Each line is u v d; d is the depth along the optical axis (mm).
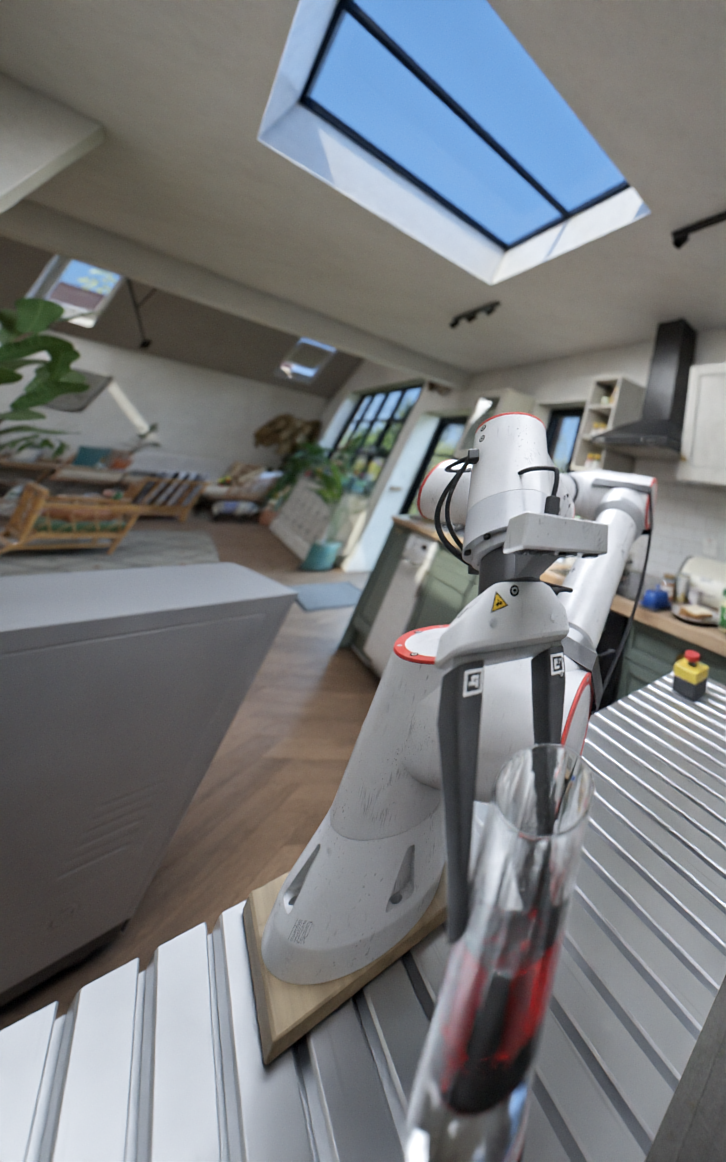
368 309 3149
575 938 348
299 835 1229
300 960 286
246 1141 222
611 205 1911
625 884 403
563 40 1057
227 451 7232
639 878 412
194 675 1022
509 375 4039
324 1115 235
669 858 442
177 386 6820
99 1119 221
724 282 2044
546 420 3541
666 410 2189
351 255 2350
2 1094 225
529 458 350
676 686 843
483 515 296
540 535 251
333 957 290
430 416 5115
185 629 1009
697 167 1385
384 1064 260
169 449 6657
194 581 1196
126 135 1652
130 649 926
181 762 997
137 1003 276
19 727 793
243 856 1141
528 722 357
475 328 3204
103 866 883
